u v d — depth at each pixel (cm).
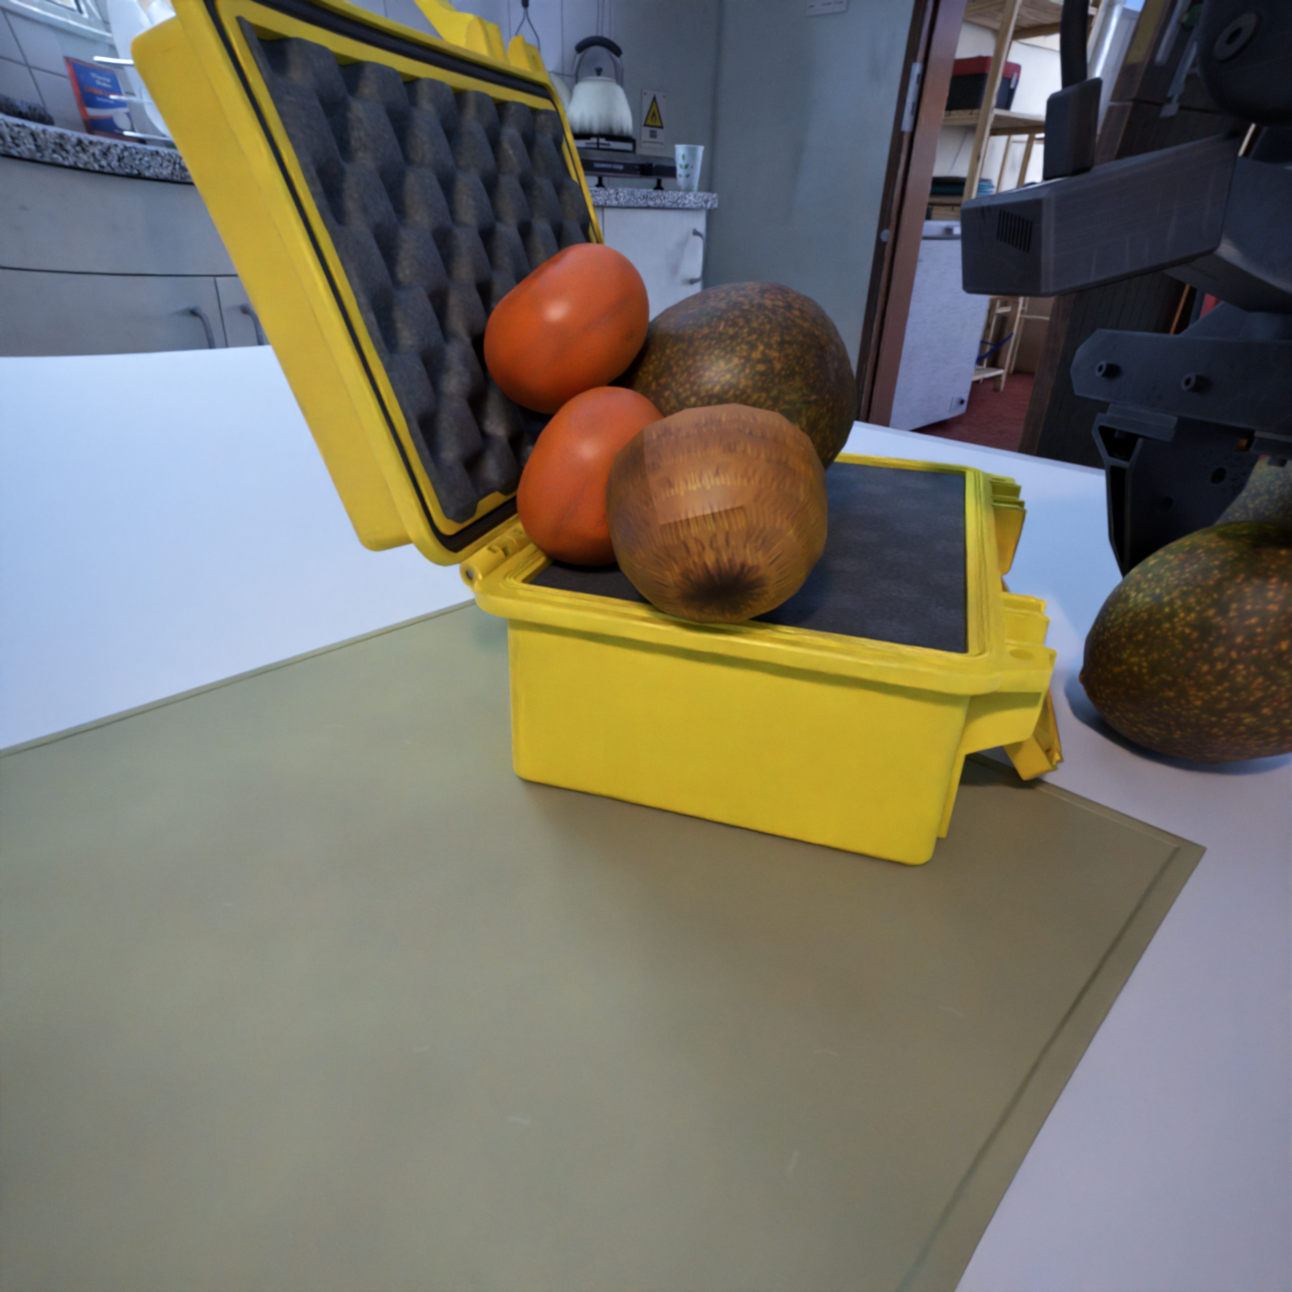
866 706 23.3
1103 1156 18.2
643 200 237.9
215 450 61.3
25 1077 18.7
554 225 35.1
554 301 25.1
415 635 37.1
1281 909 24.8
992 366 585.0
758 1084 18.9
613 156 242.8
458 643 36.6
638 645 24.5
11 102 183.3
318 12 24.2
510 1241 16.0
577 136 257.9
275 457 60.4
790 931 22.9
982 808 27.9
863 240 307.2
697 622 22.9
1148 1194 17.6
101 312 159.7
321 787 27.5
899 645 22.4
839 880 24.7
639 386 27.8
